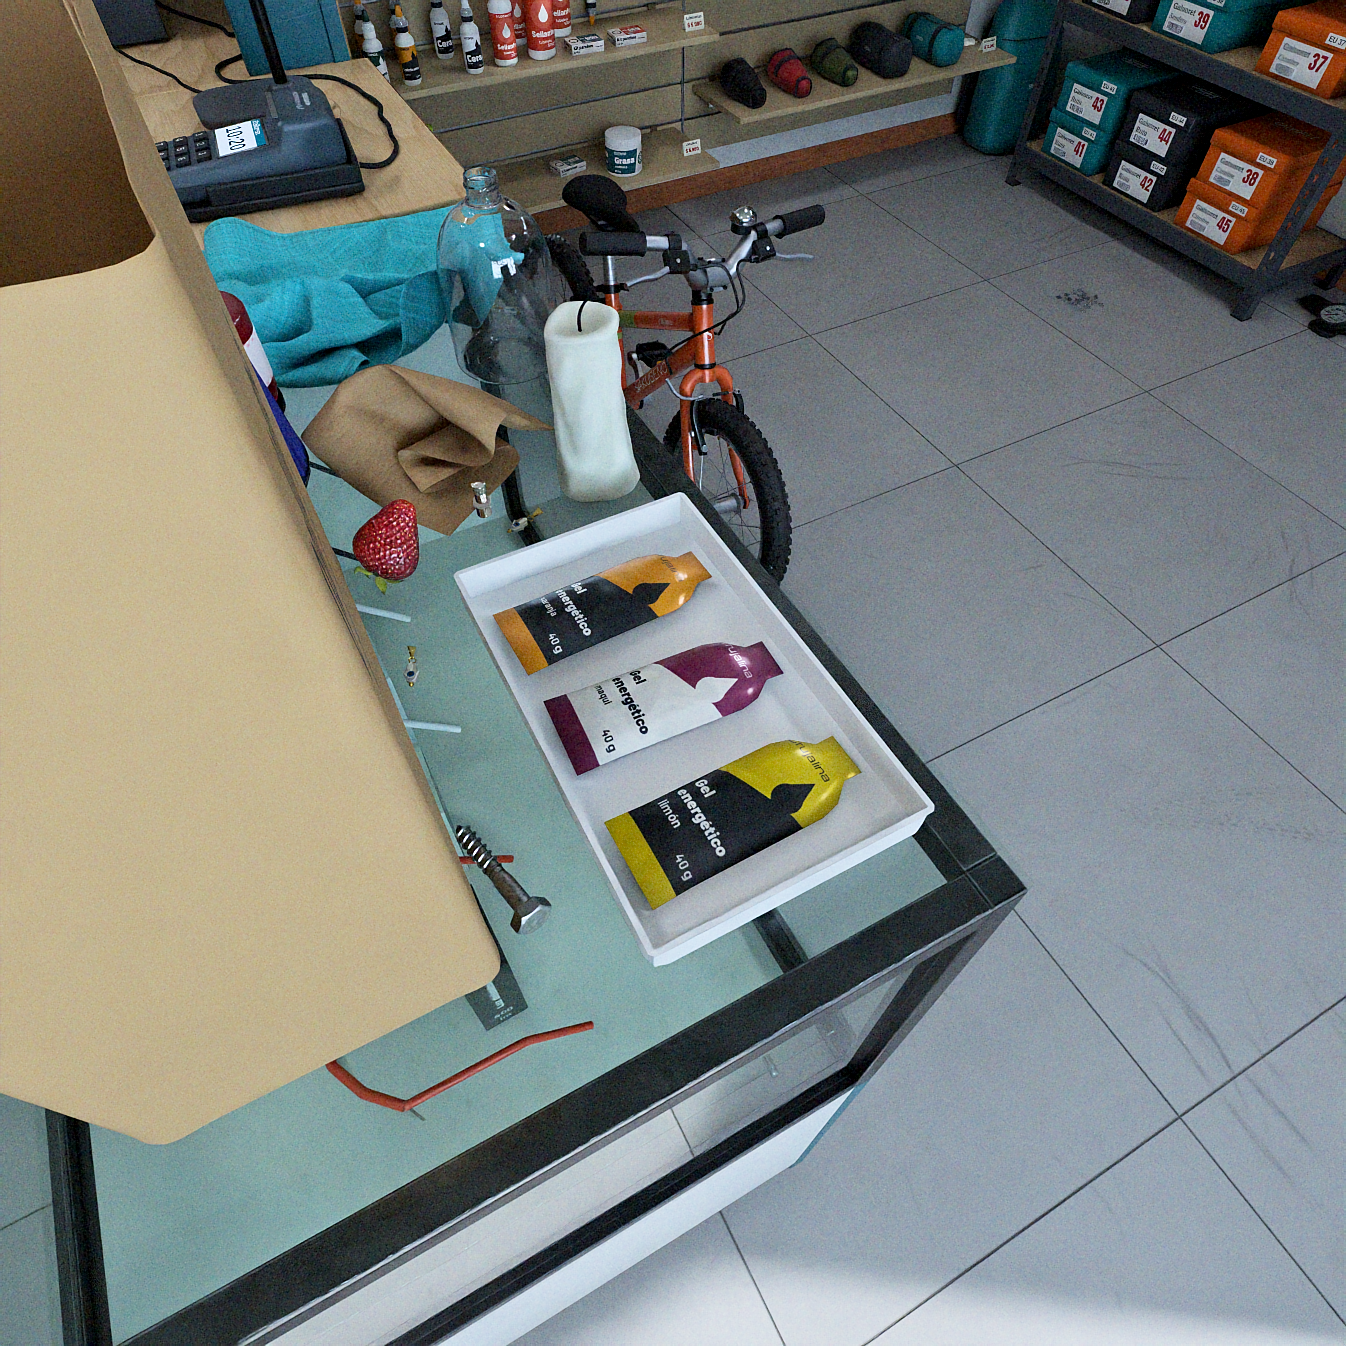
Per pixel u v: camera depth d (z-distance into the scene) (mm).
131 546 152
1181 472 1976
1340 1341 1024
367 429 556
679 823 404
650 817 408
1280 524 1871
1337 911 1344
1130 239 2632
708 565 524
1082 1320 1037
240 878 237
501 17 1997
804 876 379
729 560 500
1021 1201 1111
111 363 129
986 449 2027
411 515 502
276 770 212
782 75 2457
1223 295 2437
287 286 632
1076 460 2003
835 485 1952
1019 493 1934
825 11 2564
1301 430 2068
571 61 2106
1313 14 2019
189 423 140
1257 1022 1244
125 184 348
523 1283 619
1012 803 1461
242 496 154
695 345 1486
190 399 138
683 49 2452
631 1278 1063
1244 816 1445
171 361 133
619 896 374
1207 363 2237
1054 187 2844
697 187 2782
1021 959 1300
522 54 2133
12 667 158
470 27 1983
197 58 1047
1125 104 2477
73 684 167
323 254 752
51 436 133
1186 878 1378
